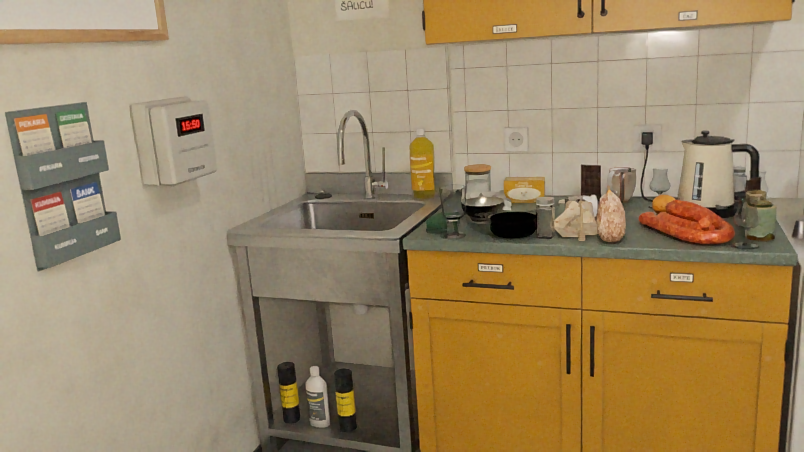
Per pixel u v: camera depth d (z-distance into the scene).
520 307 1.943
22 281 1.530
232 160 2.271
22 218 1.526
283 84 2.565
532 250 1.867
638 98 2.230
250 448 2.420
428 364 2.094
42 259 1.547
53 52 1.592
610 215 1.794
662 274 1.784
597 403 1.937
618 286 1.831
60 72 1.612
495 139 2.427
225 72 2.221
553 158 2.374
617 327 1.861
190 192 2.071
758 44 2.075
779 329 1.719
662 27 1.889
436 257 1.993
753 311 1.730
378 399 2.554
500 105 2.391
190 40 2.052
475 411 2.086
